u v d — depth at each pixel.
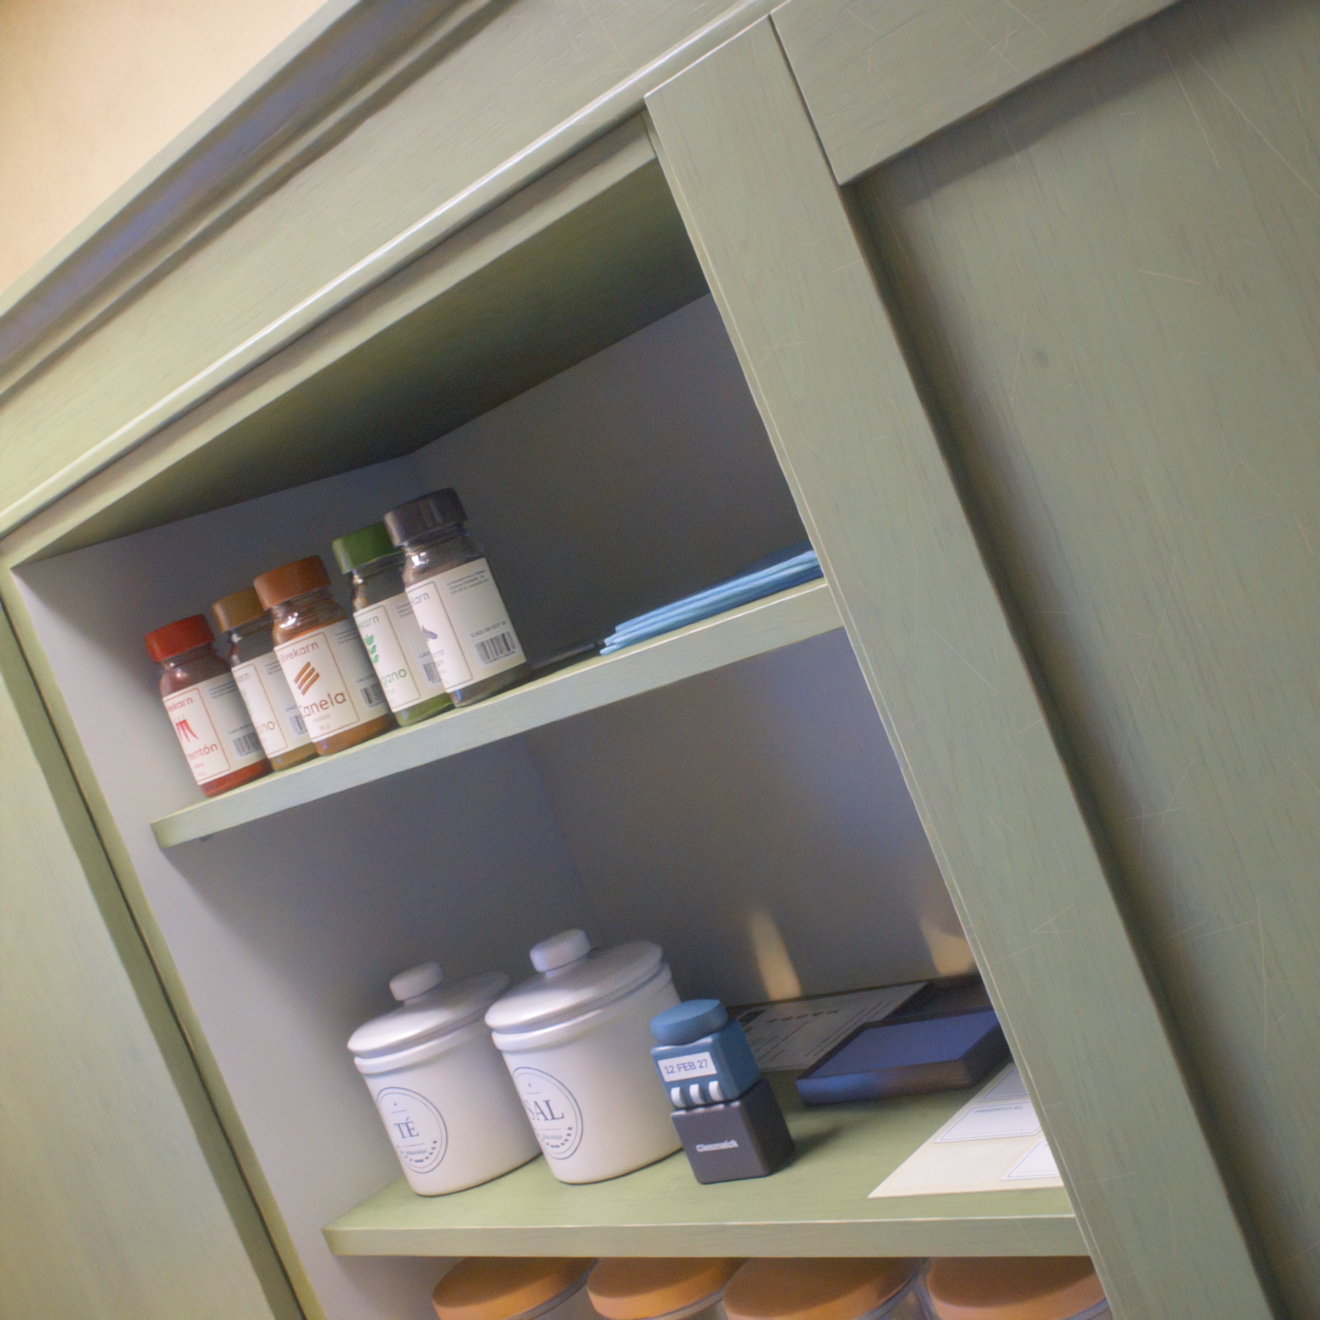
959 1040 0.913
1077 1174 0.637
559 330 0.968
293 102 0.748
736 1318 0.890
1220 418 0.528
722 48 0.592
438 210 0.721
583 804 1.254
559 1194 0.965
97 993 1.083
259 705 1.011
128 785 1.059
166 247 0.842
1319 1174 0.581
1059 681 0.591
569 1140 0.960
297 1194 1.071
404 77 0.713
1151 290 0.530
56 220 1.489
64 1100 1.177
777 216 0.598
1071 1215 0.697
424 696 0.919
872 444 0.601
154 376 0.886
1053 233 0.545
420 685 0.918
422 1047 1.029
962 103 0.543
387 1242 1.029
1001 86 0.533
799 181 0.589
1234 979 0.581
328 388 0.861
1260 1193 0.598
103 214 0.841
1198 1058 0.599
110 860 1.064
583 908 1.274
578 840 1.269
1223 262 0.513
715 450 1.083
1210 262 0.516
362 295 0.774
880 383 0.592
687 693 1.158
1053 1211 0.706
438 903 1.191
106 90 1.393
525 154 0.681
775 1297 0.887
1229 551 0.539
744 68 0.589
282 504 1.181
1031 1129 0.792
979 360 0.575
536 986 0.989
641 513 1.138
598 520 1.164
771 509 1.069
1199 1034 0.596
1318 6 0.475
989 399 0.576
